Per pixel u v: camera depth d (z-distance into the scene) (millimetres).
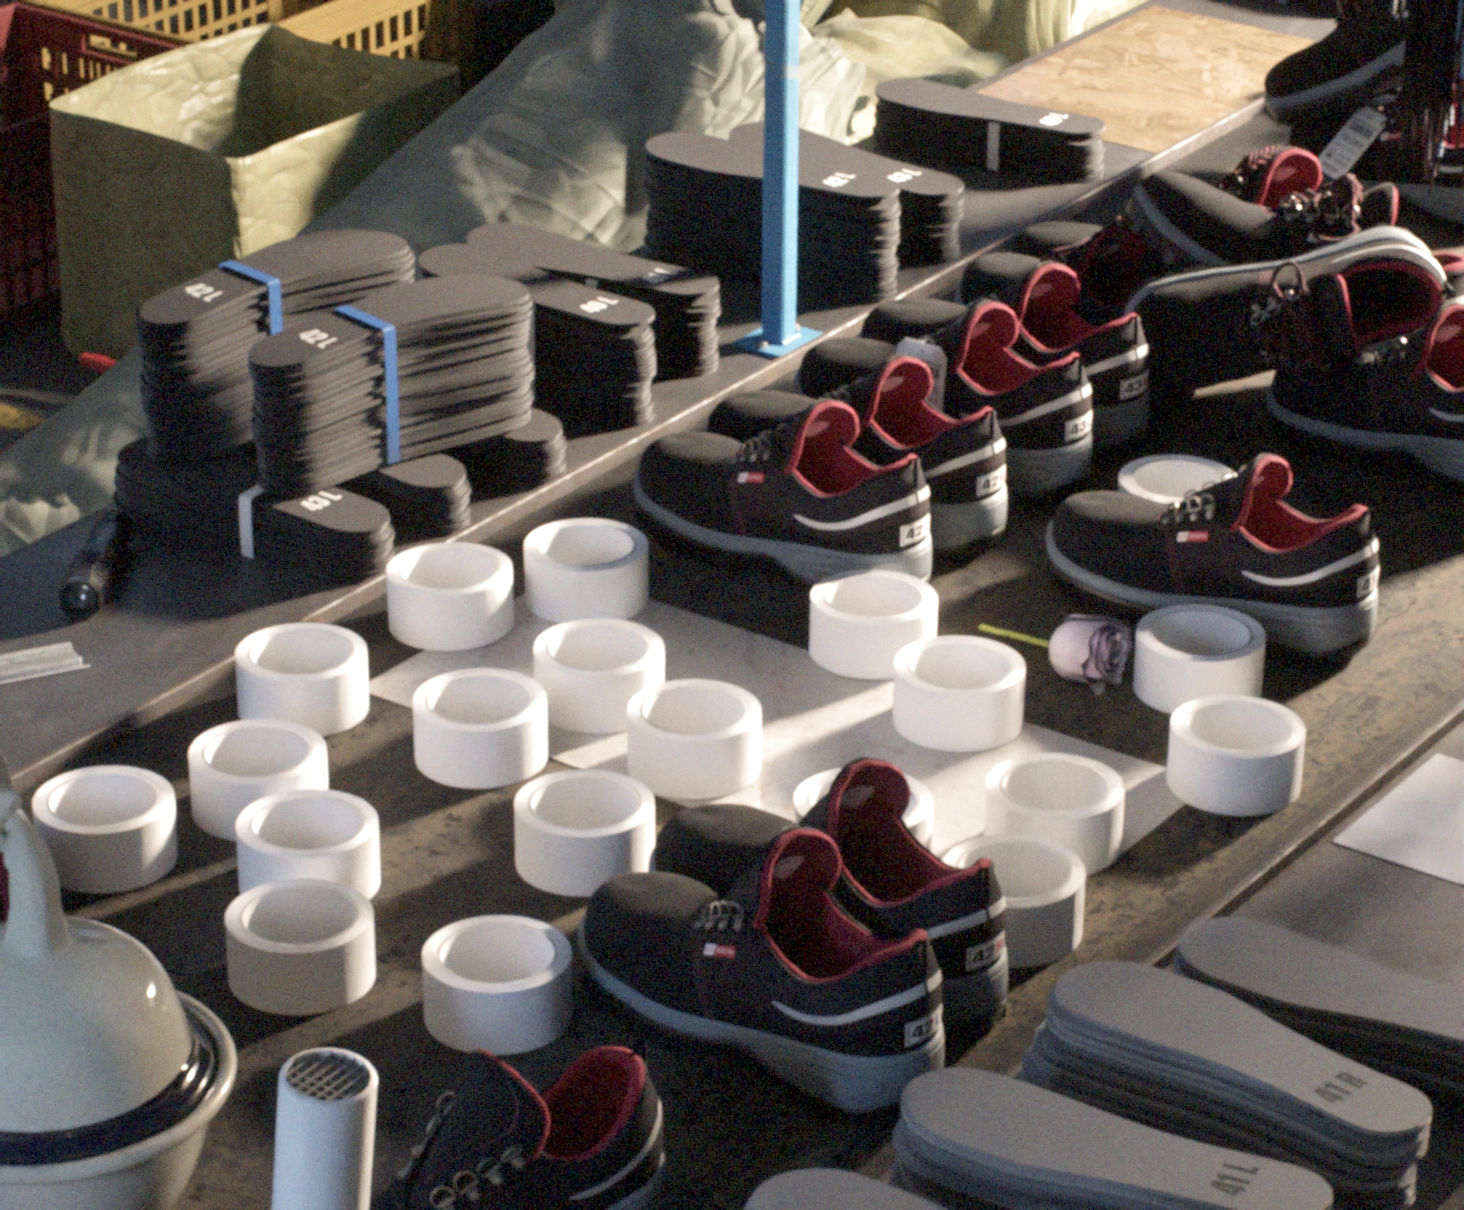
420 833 3024
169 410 3456
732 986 2710
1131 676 3263
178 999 2511
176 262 5552
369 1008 2807
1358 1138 2522
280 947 2783
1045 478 3523
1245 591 3283
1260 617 3283
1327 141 4212
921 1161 2492
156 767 3109
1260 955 2784
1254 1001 2747
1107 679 3227
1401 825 3052
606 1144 2502
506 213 4353
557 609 3326
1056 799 3045
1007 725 3151
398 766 3115
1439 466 3552
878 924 2755
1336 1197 2541
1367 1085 2561
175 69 5839
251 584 3391
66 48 6137
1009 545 3476
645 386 3678
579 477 3576
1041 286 3657
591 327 3657
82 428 4317
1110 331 3577
